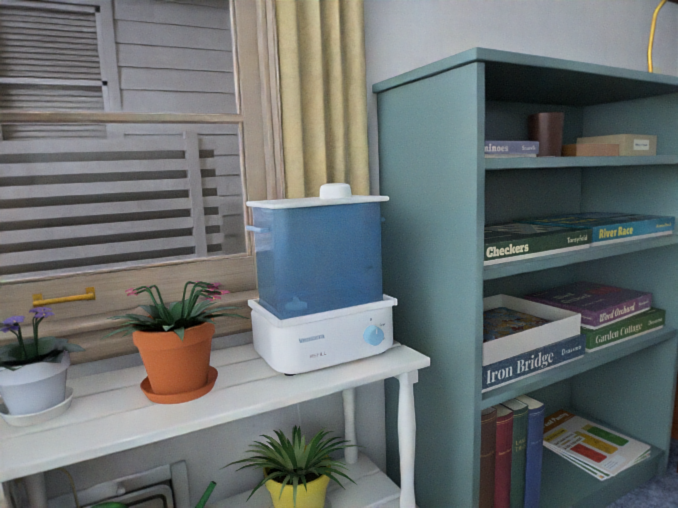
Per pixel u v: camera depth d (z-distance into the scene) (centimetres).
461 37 113.6
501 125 120.7
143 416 64.9
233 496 95.4
